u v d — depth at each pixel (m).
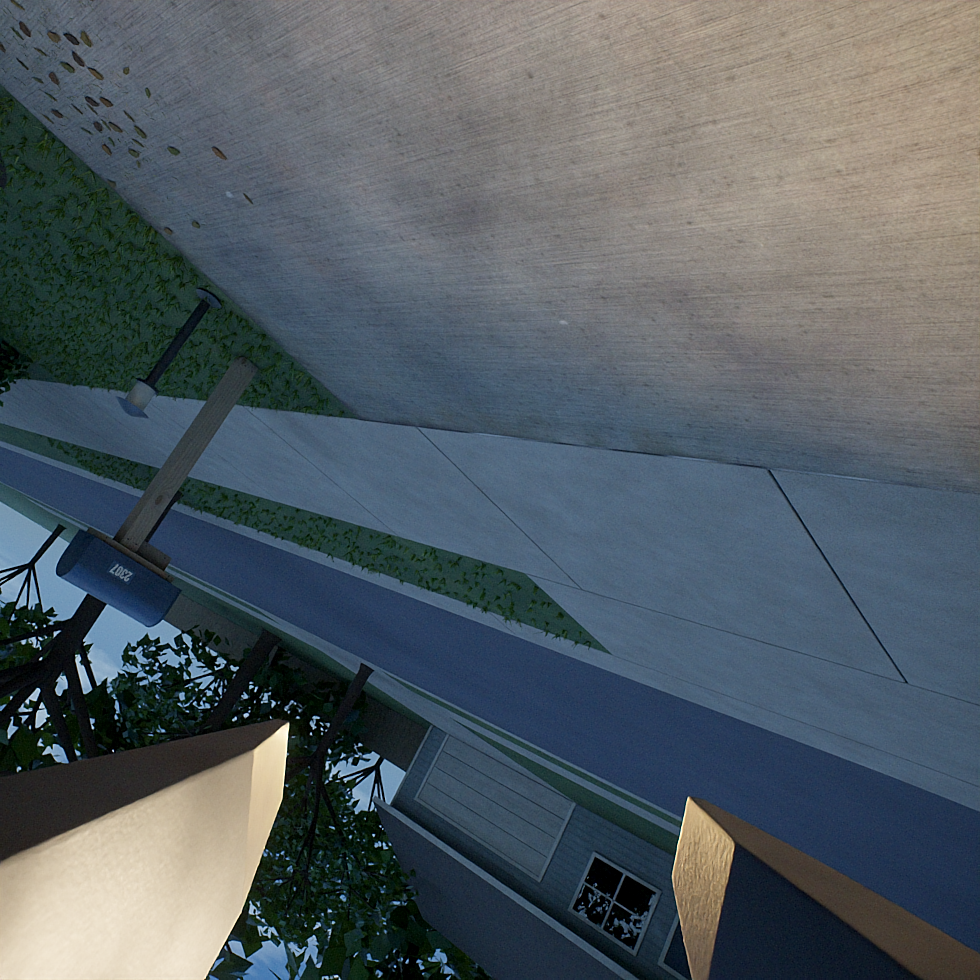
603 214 1.784
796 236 1.567
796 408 2.031
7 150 3.113
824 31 1.221
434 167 1.940
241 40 1.906
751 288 1.749
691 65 1.370
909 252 1.473
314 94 1.937
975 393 1.691
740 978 0.072
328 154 2.117
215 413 3.823
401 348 2.901
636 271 1.891
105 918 0.058
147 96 2.325
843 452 2.090
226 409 3.855
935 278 1.494
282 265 2.820
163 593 3.716
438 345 2.731
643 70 1.424
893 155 1.332
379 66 1.746
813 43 1.243
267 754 0.086
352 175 2.142
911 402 1.804
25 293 4.999
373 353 3.067
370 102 1.859
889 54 1.209
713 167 1.526
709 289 1.818
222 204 2.661
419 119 1.824
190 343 4.149
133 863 0.060
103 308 4.371
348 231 2.396
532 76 1.558
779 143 1.412
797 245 1.584
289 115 2.059
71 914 0.053
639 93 1.469
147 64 2.191
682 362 2.107
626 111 1.517
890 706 3.501
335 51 1.775
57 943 0.052
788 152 1.419
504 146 1.759
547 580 4.559
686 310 1.920
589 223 1.831
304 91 1.947
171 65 2.138
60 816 0.054
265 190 2.441
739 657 3.979
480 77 1.627
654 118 1.498
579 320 2.180
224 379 3.893
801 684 3.851
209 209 2.741
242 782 0.078
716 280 1.782
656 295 1.929
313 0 1.680
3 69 2.643
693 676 4.721
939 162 1.308
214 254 3.039
